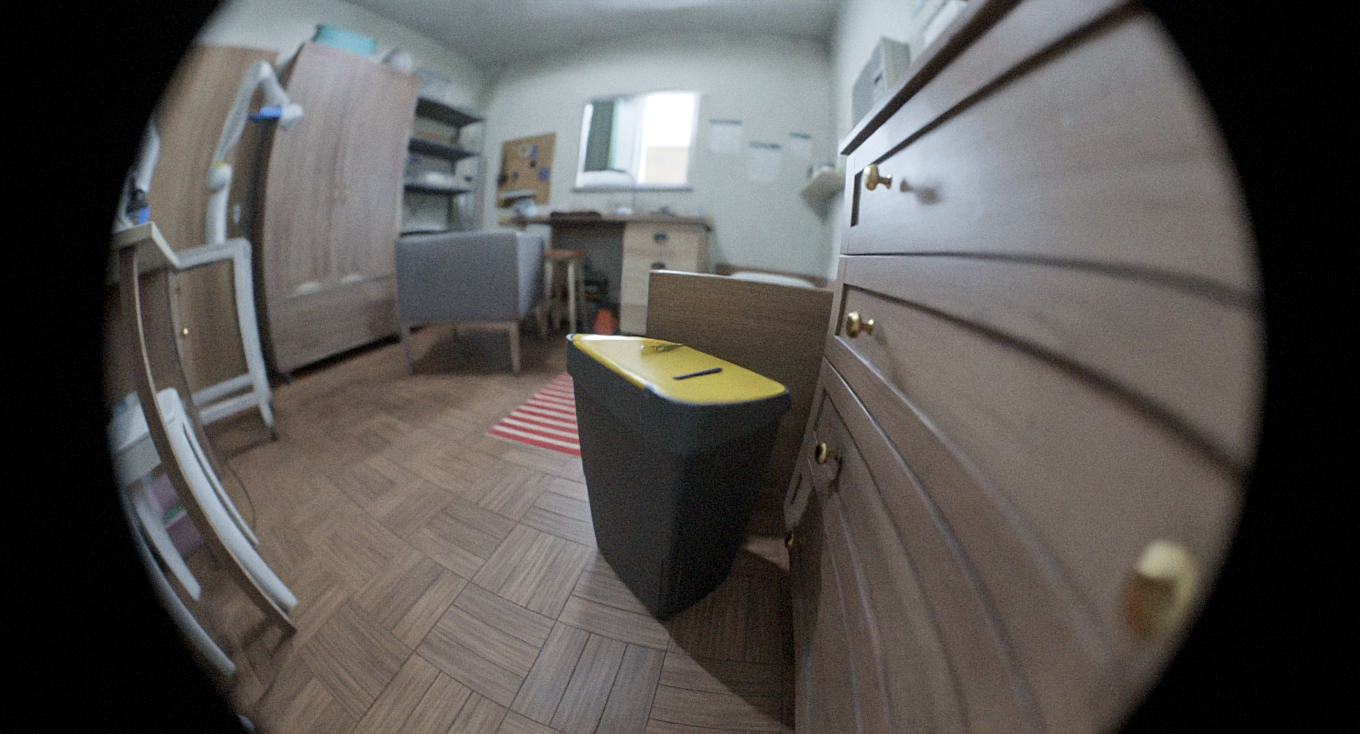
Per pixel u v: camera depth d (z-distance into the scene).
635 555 0.477
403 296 1.244
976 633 0.088
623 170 2.073
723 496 0.417
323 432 0.746
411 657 0.265
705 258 2.364
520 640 0.387
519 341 2.113
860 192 0.430
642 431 0.356
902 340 0.294
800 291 0.646
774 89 2.018
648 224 1.950
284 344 0.892
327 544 0.383
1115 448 0.052
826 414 0.524
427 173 1.877
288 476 0.484
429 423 1.005
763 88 2.031
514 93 2.312
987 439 0.149
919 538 0.185
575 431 1.120
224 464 0.314
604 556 0.612
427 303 1.288
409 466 0.758
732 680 0.363
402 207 1.977
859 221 0.439
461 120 2.117
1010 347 0.139
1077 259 0.078
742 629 0.469
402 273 1.211
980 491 0.137
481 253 1.293
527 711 0.257
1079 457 0.073
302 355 1.021
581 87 2.232
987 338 0.163
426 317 1.307
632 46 2.053
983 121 0.137
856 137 0.388
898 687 0.124
